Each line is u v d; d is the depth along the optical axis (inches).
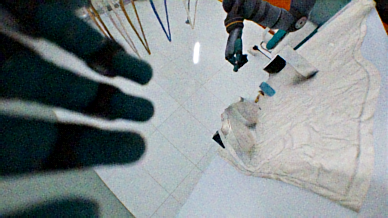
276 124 8.38
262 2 10.17
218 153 15.33
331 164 3.31
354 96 4.14
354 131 3.34
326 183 3.06
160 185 18.33
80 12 27.52
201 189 10.65
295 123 6.48
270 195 4.47
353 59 5.51
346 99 4.40
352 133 3.36
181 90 24.95
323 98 5.72
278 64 17.72
